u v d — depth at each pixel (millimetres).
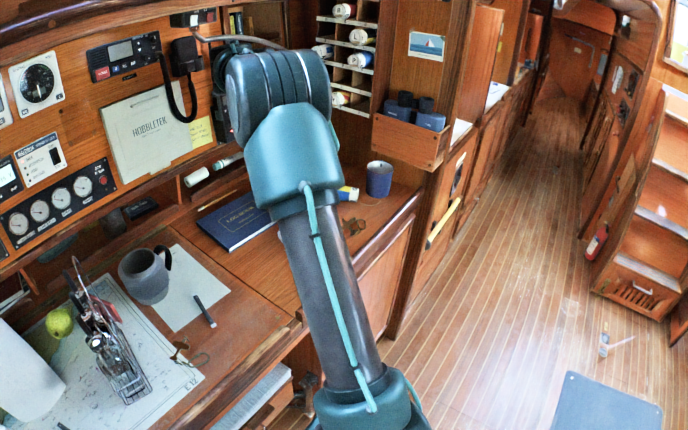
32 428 393
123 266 661
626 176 1731
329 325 347
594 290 1826
